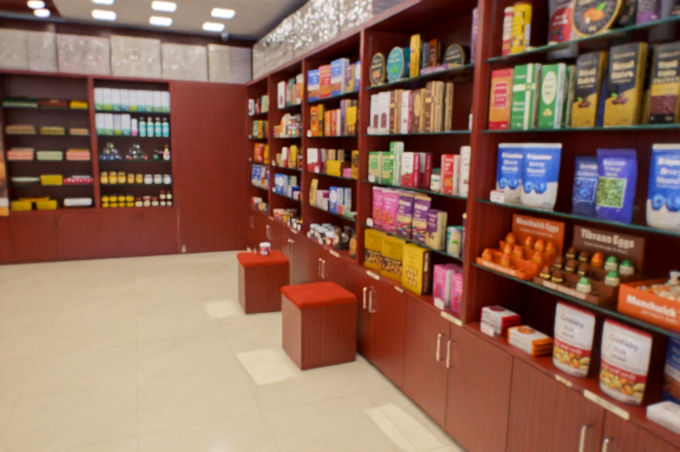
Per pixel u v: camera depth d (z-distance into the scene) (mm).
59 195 6140
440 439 2492
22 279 5210
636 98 1518
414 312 2710
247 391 2939
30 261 5848
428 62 2943
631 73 1516
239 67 6395
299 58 4346
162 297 4691
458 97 2851
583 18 1667
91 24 5995
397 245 2991
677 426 1429
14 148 5804
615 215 1581
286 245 4995
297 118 4983
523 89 1939
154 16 5559
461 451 2396
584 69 1694
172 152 6231
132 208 6156
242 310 4367
